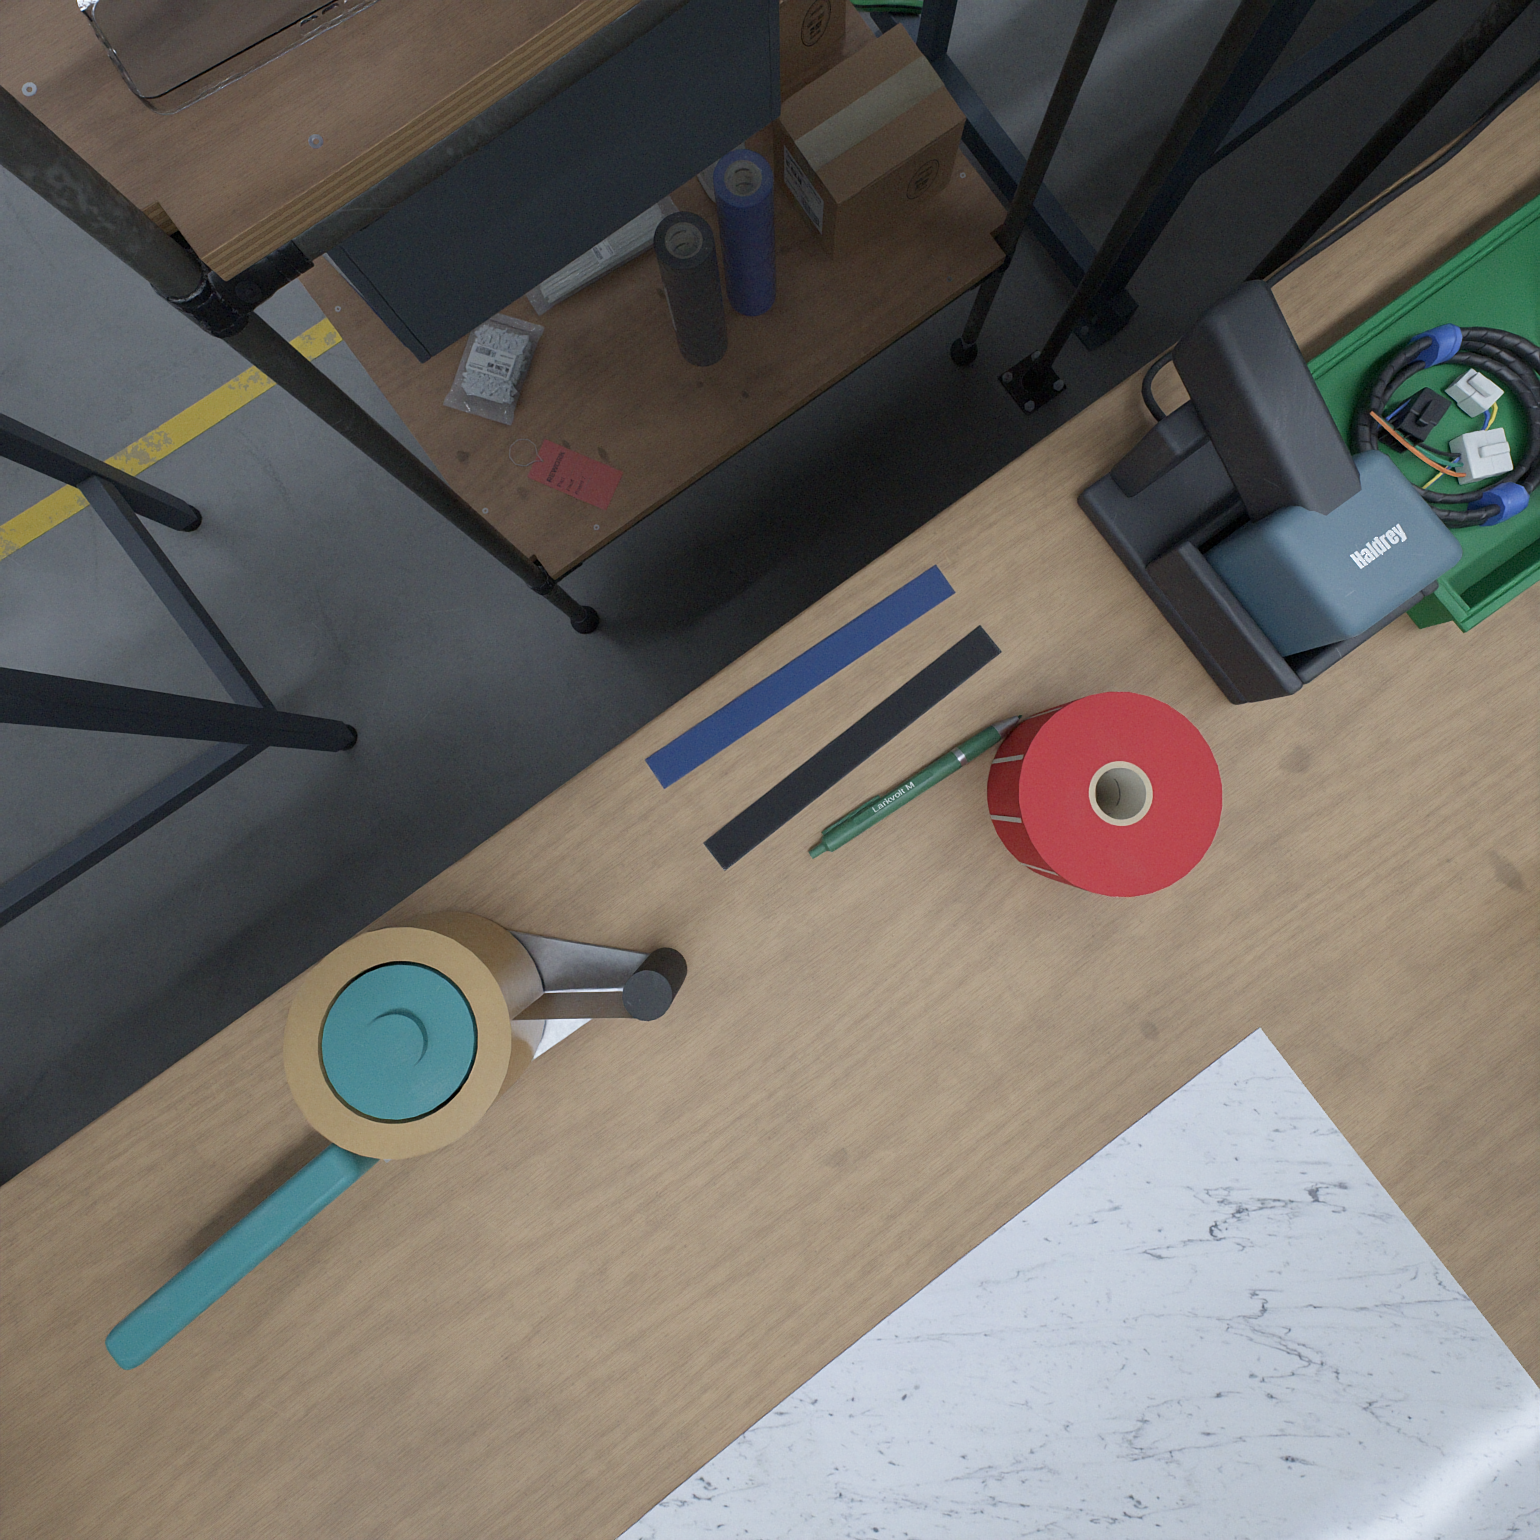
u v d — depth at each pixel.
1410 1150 0.395
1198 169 0.996
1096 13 0.739
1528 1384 0.387
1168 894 0.402
